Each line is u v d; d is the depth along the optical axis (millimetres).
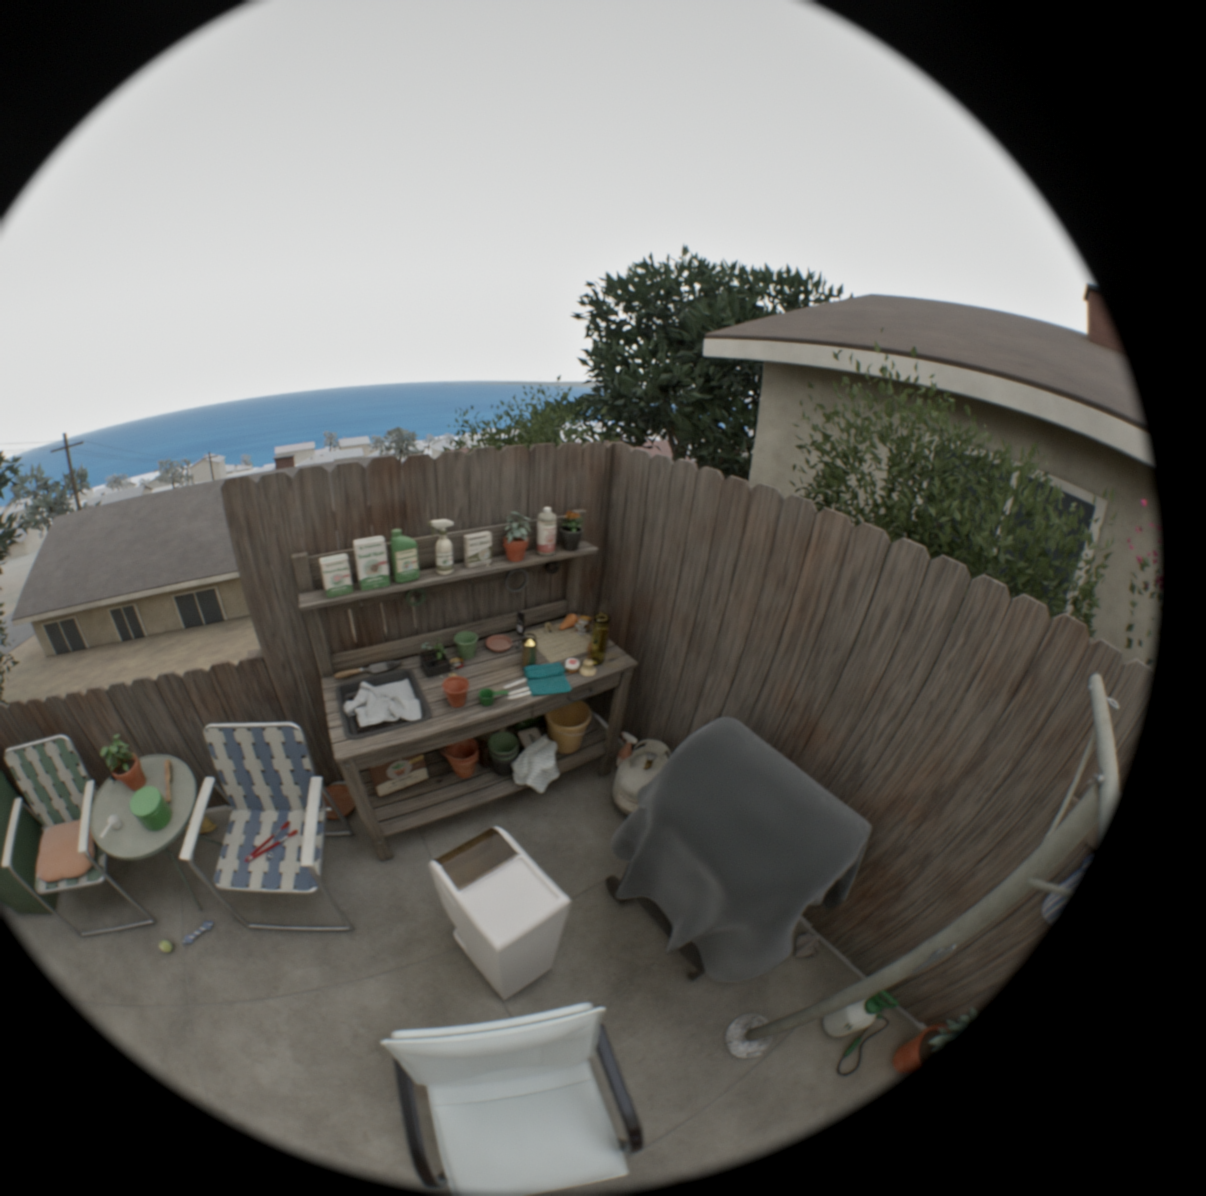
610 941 1428
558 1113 546
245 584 1548
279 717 1835
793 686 1435
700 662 1884
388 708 1683
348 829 1827
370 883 1636
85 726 1285
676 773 1248
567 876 1752
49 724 1161
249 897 1413
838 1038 757
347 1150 446
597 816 2086
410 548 1684
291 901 1457
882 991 713
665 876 1187
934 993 635
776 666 1502
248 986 1006
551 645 2117
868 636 1138
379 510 1728
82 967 664
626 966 1309
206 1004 848
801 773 1148
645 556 2119
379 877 1674
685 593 1912
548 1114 544
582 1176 336
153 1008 703
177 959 982
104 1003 576
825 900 1151
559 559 2033
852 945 1080
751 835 989
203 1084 490
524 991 1216
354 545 1571
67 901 921
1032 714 613
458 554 1922
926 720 945
